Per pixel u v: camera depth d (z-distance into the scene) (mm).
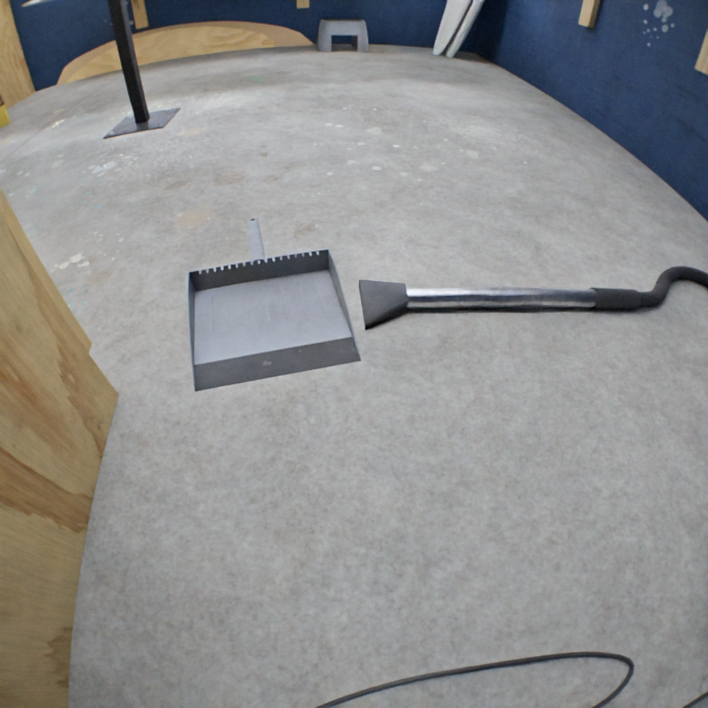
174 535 412
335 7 2256
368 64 1922
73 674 298
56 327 382
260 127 1180
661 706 268
